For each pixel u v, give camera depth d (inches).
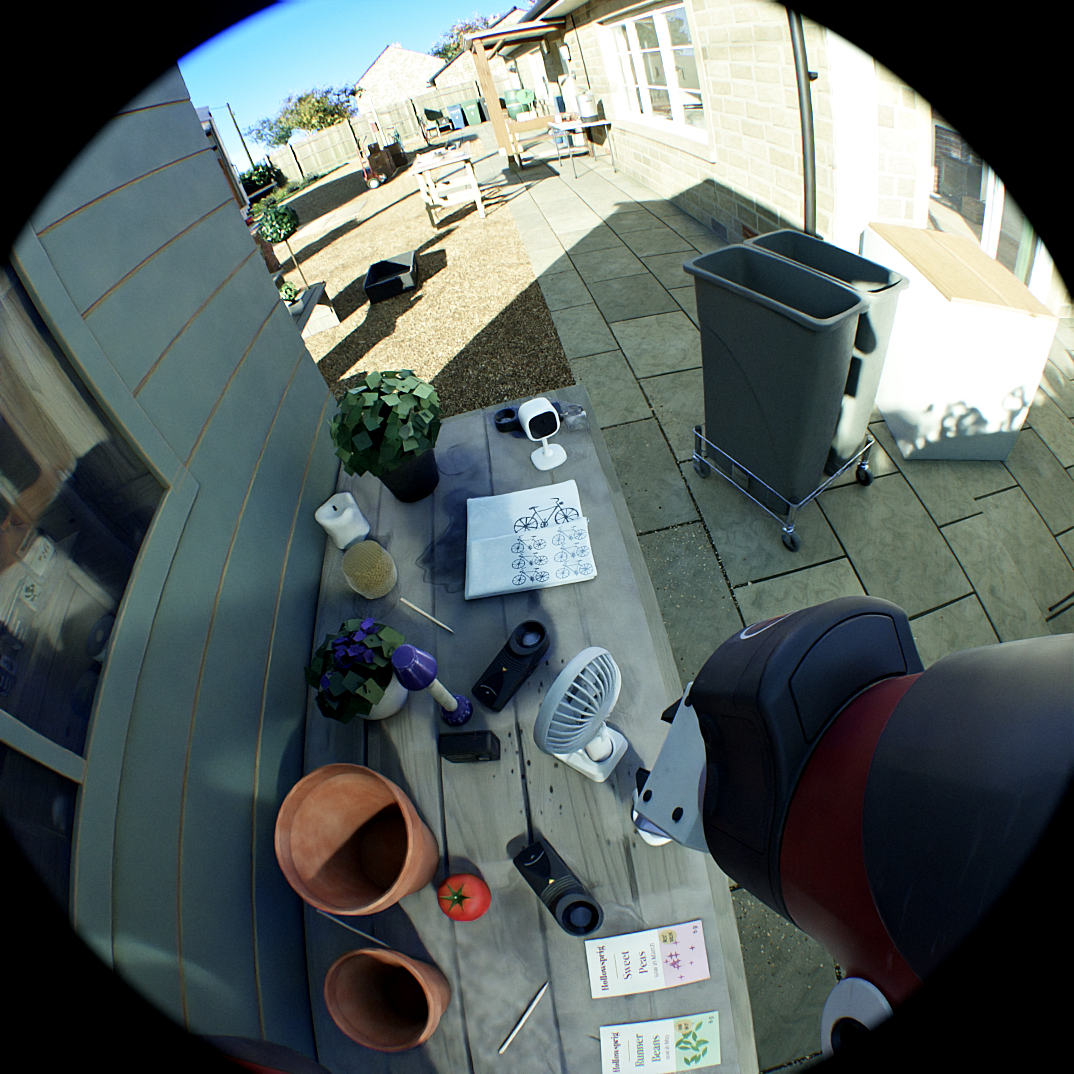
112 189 14.99
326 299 140.01
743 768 5.19
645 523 74.44
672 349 99.75
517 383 102.94
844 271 51.82
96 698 13.32
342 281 177.11
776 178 89.03
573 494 32.63
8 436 33.84
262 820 20.55
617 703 24.27
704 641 61.44
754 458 62.84
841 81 52.00
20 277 10.49
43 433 36.62
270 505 29.46
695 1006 14.45
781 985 34.15
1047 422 66.17
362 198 308.87
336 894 17.20
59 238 12.21
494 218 185.07
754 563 66.28
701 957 15.85
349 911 15.27
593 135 228.13
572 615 27.83
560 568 29.08
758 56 66.52
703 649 60.74
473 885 18.66
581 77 197.03
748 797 4.99
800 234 54.02
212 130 234.44
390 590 31.60
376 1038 13.13
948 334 51.01
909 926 1.98
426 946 18.40
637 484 79.31
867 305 41.23
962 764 2.32
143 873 12.27
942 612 53.99
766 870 4.32
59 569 42.25
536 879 18.76
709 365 60.45
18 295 25.20
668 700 23.75
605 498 32.33
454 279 147.79
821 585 61.70
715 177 119.05
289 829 18.44
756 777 4.88
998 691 2.47
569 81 242.24
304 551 32.58
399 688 24.65
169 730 16.76
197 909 13.97
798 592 62.03
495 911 19.12
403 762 24.57
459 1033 15.33
